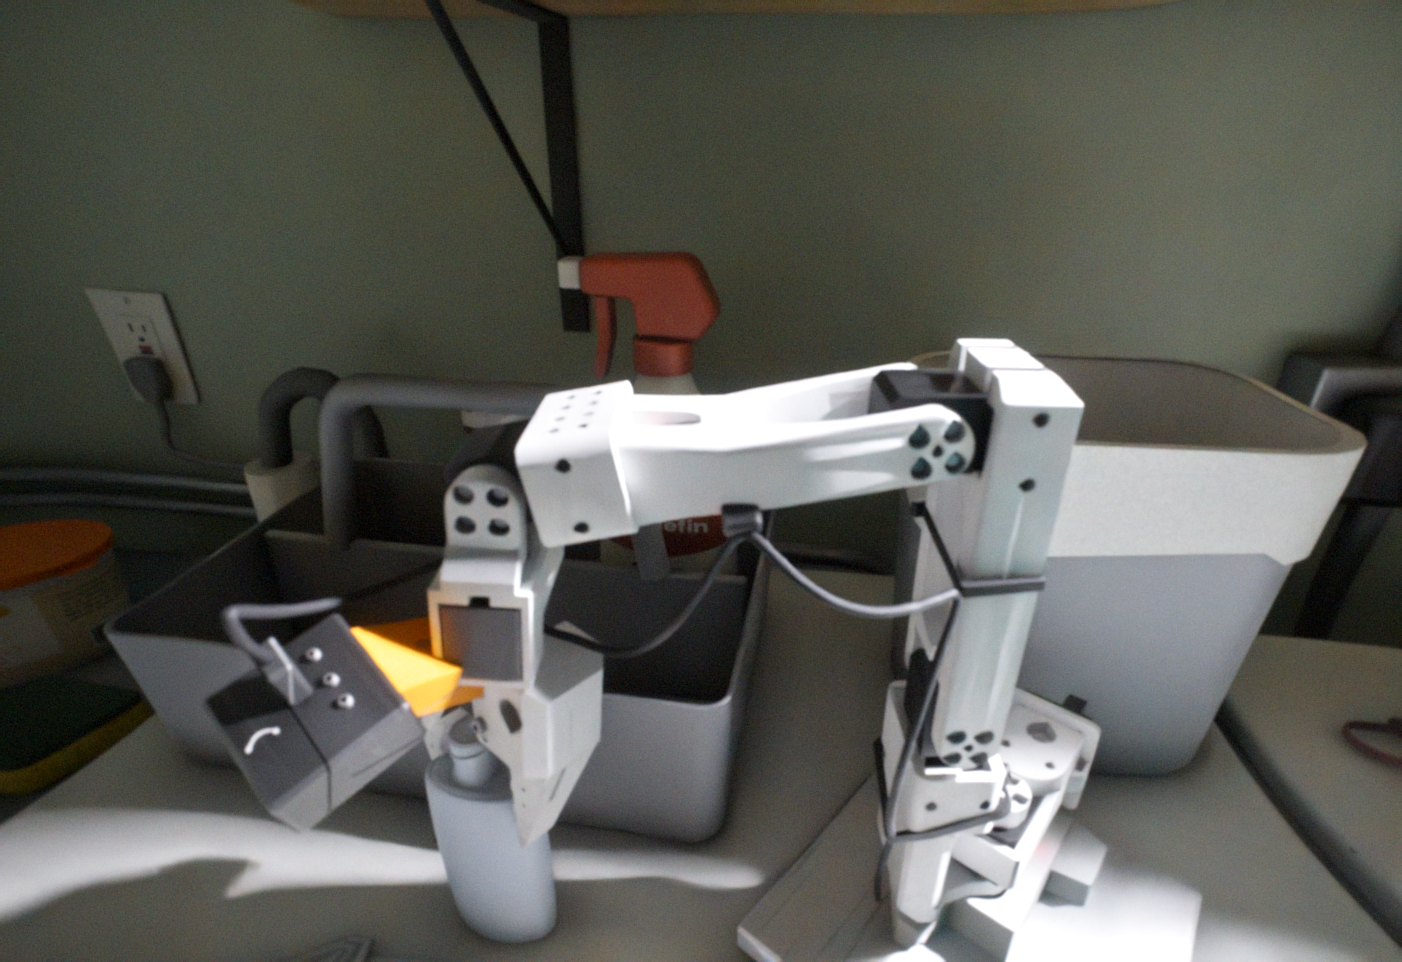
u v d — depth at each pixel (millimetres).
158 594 419
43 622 661
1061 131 580
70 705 603
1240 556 353
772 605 583
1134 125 572
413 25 601
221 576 460
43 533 704
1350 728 475
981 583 230
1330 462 328
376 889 365
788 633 552
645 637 469
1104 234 609
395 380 418
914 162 603
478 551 224
